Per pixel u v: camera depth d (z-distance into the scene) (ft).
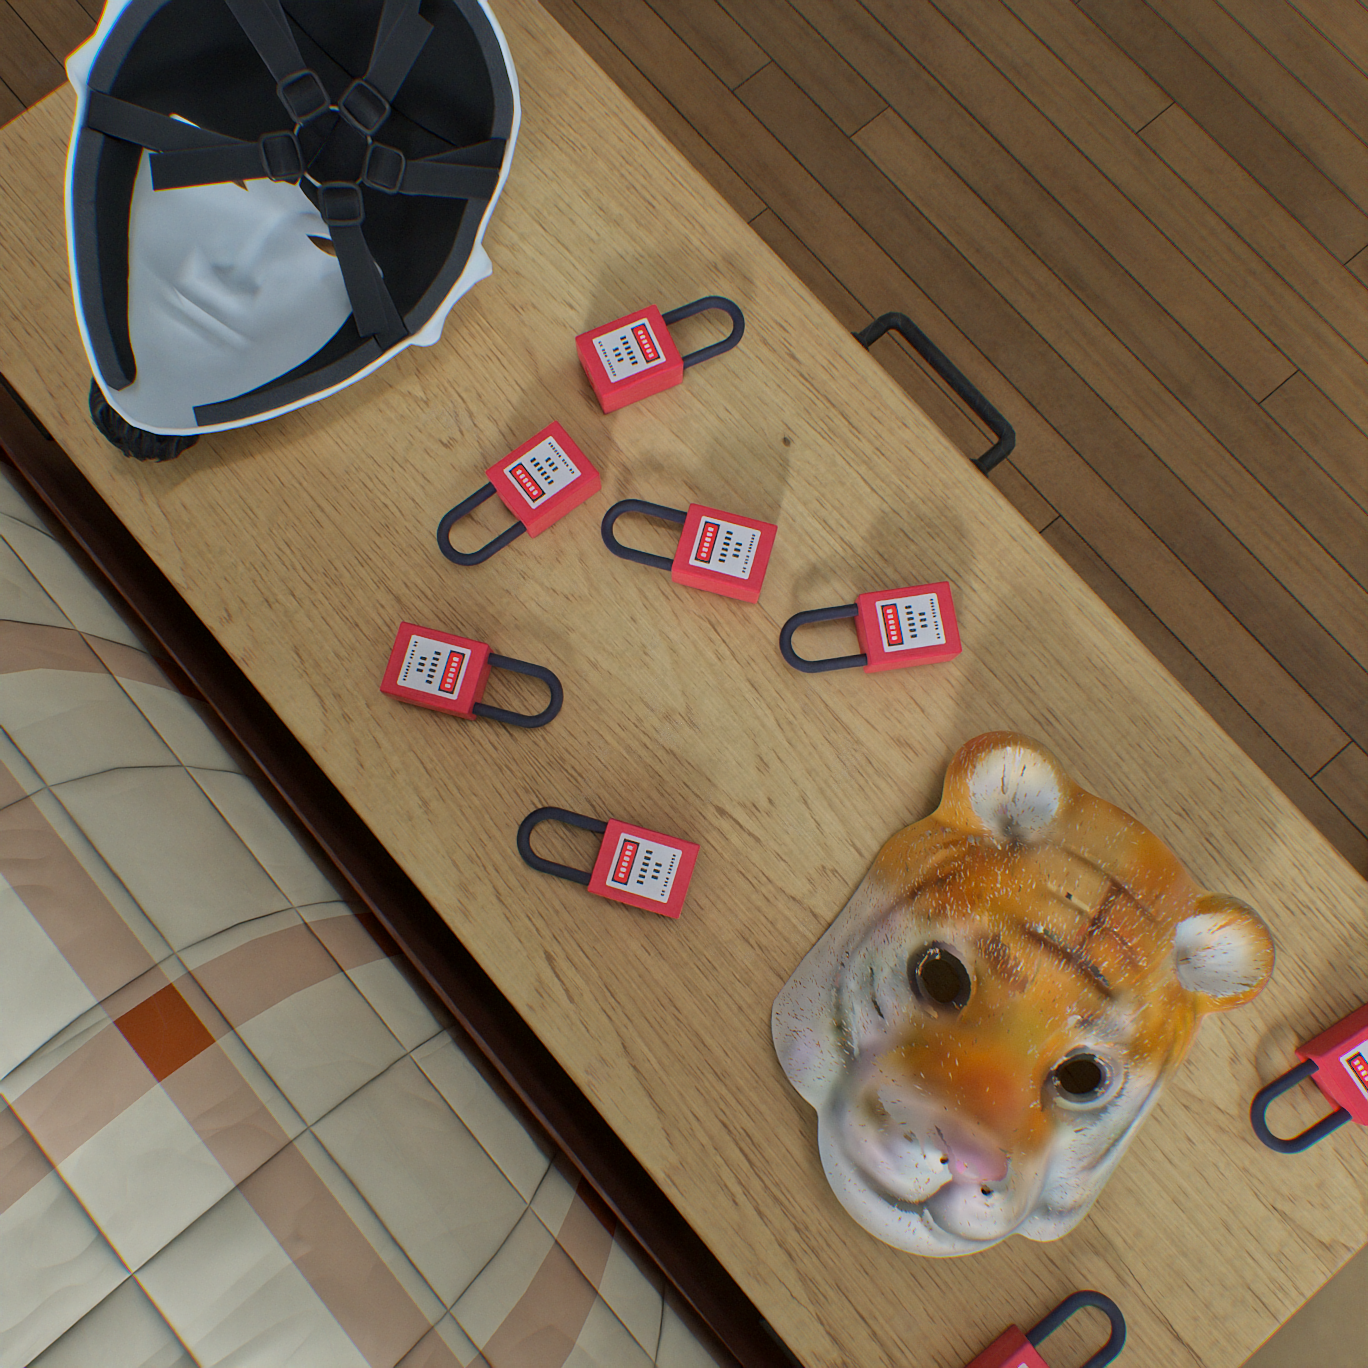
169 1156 1.403
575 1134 2.280
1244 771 1.933
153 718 1.845
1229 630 3.515
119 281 1.831
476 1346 1.424
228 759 2.018
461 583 1.991
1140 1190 1.828
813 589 1.986
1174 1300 1.801
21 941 1.446
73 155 1.699
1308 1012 1.870
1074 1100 1.684
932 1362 1.789
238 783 1.965
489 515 2.010
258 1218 1.396
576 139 2.124
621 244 2.090
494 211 2.101
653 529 2.004
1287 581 3.538
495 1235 1.569
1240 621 3.519
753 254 2.086
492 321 2.067
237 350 2.003
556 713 1.906
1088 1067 1.858
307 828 2.142
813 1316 1.800
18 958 1.442
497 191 1.880
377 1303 1.402
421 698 1.878
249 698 2.649
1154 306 3.684
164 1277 1.375
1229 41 3.832
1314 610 3.523
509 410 2.040
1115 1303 1.801
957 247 3.719
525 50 2.153
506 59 1.817
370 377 2.051
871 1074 1.677
